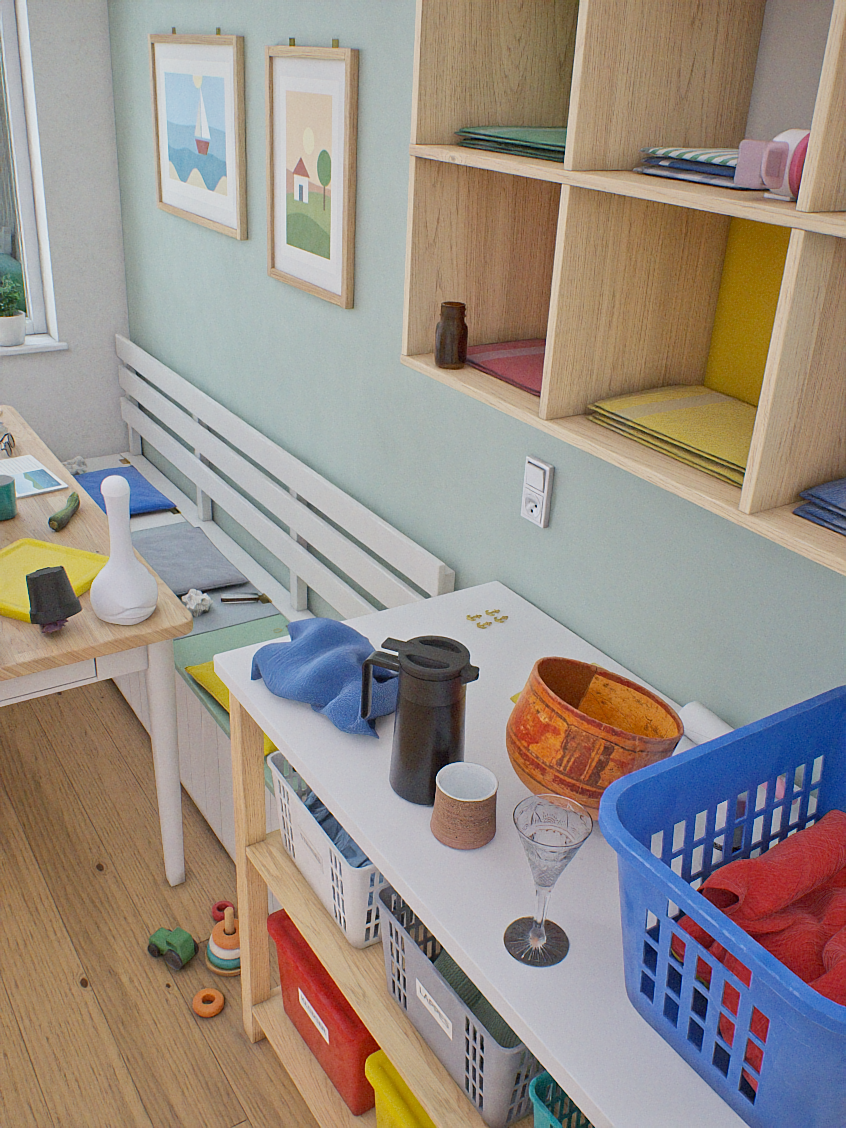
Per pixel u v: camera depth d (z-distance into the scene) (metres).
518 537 1.929
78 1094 1.954
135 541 3.034
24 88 3.271
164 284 3.253
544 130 1.419
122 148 3.335
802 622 1.411
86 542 2.435
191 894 2.440
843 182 0.950
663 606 1.638
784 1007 0.874
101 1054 2.036
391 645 1.357
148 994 2.174
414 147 1.440
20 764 2.846
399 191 2.031
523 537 1.916
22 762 2.854
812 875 1.118
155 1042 2.068
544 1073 1.243
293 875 1.791
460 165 1.492
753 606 1.480
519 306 1.652
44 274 3.511
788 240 1.293
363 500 2.417
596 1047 1.058
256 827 1.847
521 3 1.441
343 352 2.355
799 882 1.106
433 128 1.445
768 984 0.857
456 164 1.487
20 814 2.662
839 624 1.360
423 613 1.872
